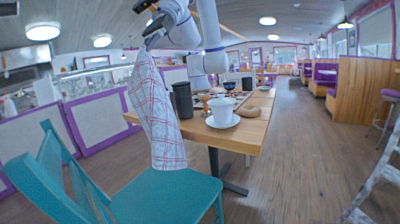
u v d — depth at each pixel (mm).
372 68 1029
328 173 822
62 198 102
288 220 597
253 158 1260
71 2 1379
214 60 916
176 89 472
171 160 306
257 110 449
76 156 1413
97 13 2070
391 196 354
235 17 3965
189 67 1014
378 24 1050
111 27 2924
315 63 2707
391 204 315
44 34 1563
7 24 745
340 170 795
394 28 716
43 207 77
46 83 1132
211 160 898
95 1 1691
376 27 1122
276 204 733
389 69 855
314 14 2517
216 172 930
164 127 303
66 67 3142
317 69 2737
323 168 891
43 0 952
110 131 1818
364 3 1162
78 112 1389
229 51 10308
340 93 1432
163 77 2688
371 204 412
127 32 3623
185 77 3312
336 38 2977
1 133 571
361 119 1296
